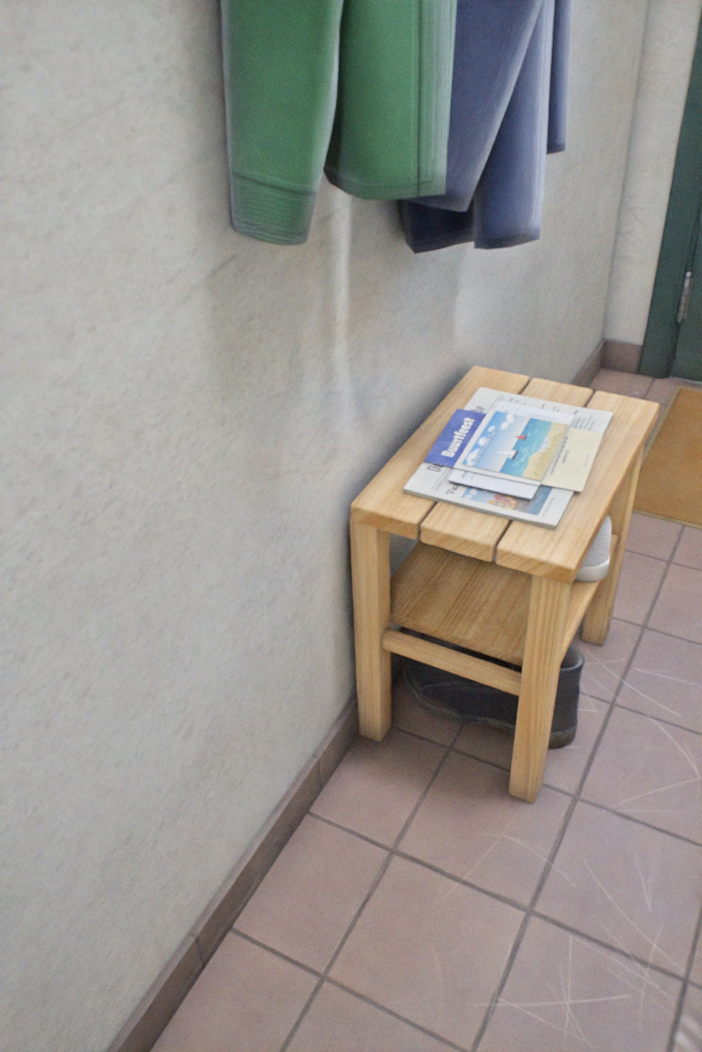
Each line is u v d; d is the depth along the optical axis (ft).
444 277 4.225
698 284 7.112
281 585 3.563
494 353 5.198
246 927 3.916
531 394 4.477
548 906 3.944
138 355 2.441
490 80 3.006
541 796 4.393
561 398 4.436
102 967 3.115
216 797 3.545
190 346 2.635
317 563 3.808
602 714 4.785
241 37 2.316
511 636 4.145
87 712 2.658
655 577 5.639
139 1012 3.396
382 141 2.516
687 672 5.001
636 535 5.979
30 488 2.214
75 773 2.684
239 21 2.298
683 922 3.866
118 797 2.924
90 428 2.349
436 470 3.935
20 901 2.610
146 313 2.425
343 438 3.713
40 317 2.099
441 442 4.097
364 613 4.182
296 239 2.589
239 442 3.011
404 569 4.549
